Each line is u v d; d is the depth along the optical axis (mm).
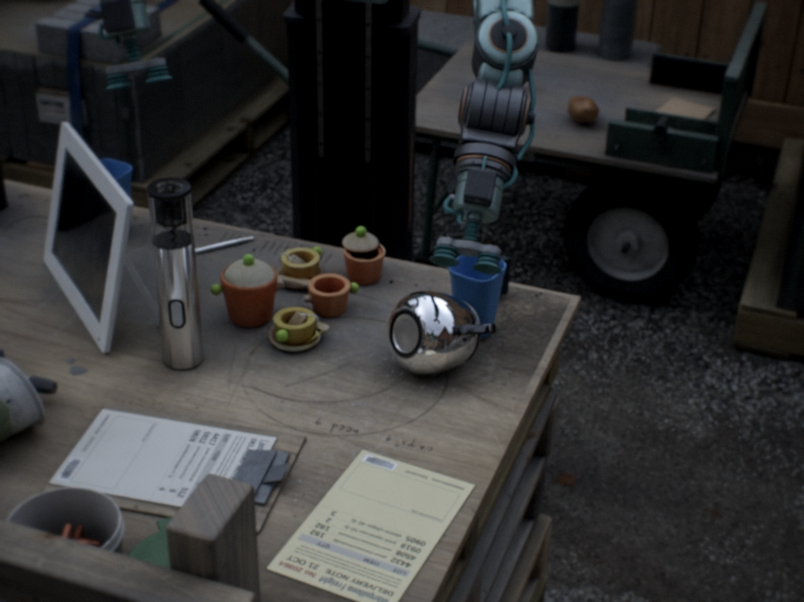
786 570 2409
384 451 1477
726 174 3848
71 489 1276
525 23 1462
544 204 3663
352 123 2346
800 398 2890
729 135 2879
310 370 1611
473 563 1526
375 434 1504
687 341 3080
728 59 3840
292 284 1762
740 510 2553
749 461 2687
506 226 3550
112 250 1588
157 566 881
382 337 1678
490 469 1453
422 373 1573
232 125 3773
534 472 1838
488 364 1631
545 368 1628
